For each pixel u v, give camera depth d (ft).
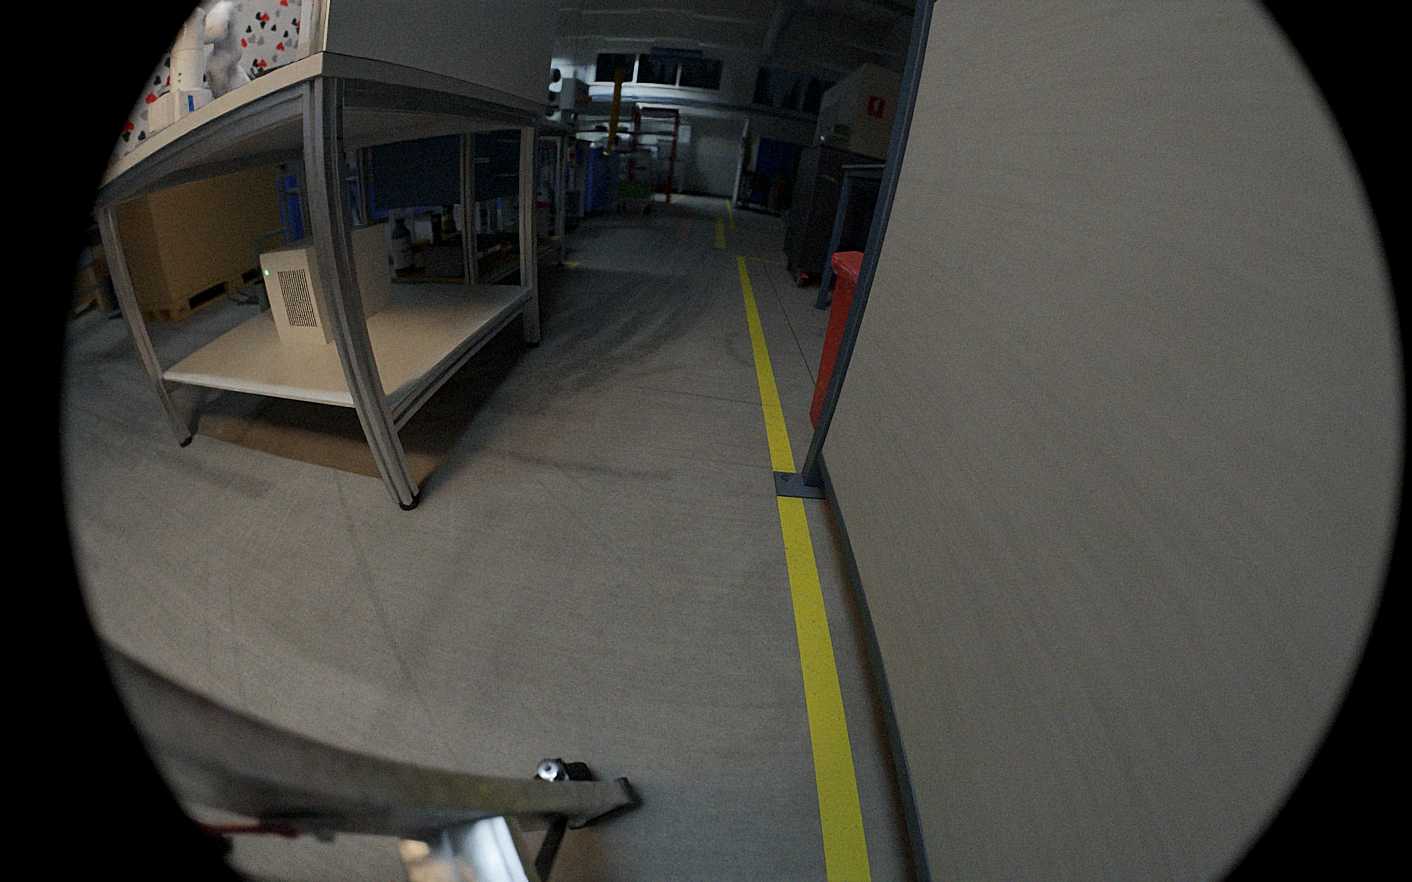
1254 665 0.278
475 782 0.592
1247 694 0.269
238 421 2.448
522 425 3.335
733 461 3.388
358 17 0.867
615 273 7.711
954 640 1.205
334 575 1.738
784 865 1.105
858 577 2.074
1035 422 1.013
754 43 25.969
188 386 2.575
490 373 3.963
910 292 1.853
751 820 1.275
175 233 3.271
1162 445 0.591
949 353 1.503
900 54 22.601
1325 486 0.225
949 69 1.371
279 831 0.216
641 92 28.092
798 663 1.988
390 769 0.419
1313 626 0.192
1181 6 0.303
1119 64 0.551
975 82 1.203
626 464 3.152
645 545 2.533
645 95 28.172
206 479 1.803
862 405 2.349
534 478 2.844
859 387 2.420
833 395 2.769
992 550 1.123
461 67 1.787
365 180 3.631
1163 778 0.352
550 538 2.431
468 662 1.635
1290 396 0.303
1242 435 0.402
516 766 1.288
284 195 7.027
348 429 2.809
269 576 1.523
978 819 0.781
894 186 2.011
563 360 4.414
